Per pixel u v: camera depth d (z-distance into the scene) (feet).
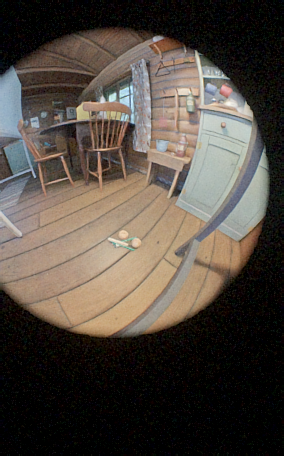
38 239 1.380
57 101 5.795
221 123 0.701
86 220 2.036
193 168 1.625
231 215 0.911
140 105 2.668
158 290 0.653
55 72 2.397
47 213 2.124
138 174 4.284
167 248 1.297
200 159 1.416
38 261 0.956
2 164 4.013
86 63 2.553
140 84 2.117
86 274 0.968
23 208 2.143
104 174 4.356
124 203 2.566
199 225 1.543
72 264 1.091
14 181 4.016
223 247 0.776
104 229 1.830
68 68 2.388
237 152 0.640
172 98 1.844
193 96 1.184
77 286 0.758
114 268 1.091
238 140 0.551
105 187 3.343
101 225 1.924
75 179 3.975
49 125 6.623
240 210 0.701
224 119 0.634
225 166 0.960
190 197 1.888
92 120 2.083
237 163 0.695
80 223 1.946
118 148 2.827
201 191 1.591
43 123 6.079
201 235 0.710
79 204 2.538
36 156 2.285
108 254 1.328
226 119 0.597
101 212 2.278
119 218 2.100
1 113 0.839
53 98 5.384
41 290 0.498
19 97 1.666
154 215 2.102
